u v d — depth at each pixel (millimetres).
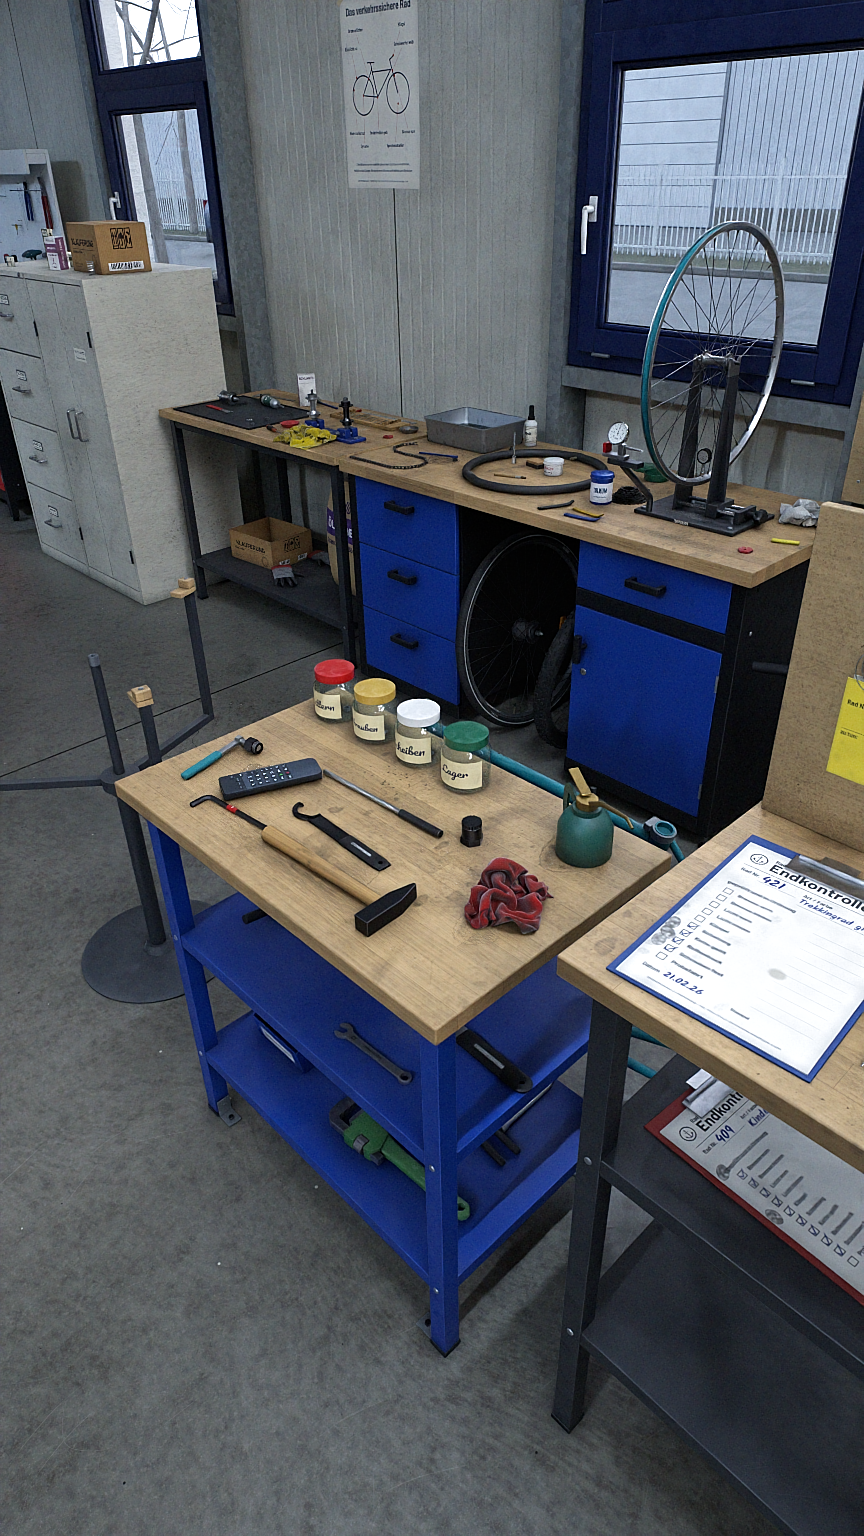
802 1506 1224
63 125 5182
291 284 4361
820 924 1067
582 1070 2191
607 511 2788
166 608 4526
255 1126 2081
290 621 4370
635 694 2804
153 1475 1530
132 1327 1725
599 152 2926
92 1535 1464
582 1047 1584
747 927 1065
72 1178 1982
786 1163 1179
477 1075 1533
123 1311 1750
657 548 2529
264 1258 1829
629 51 2745
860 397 2649
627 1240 1846
